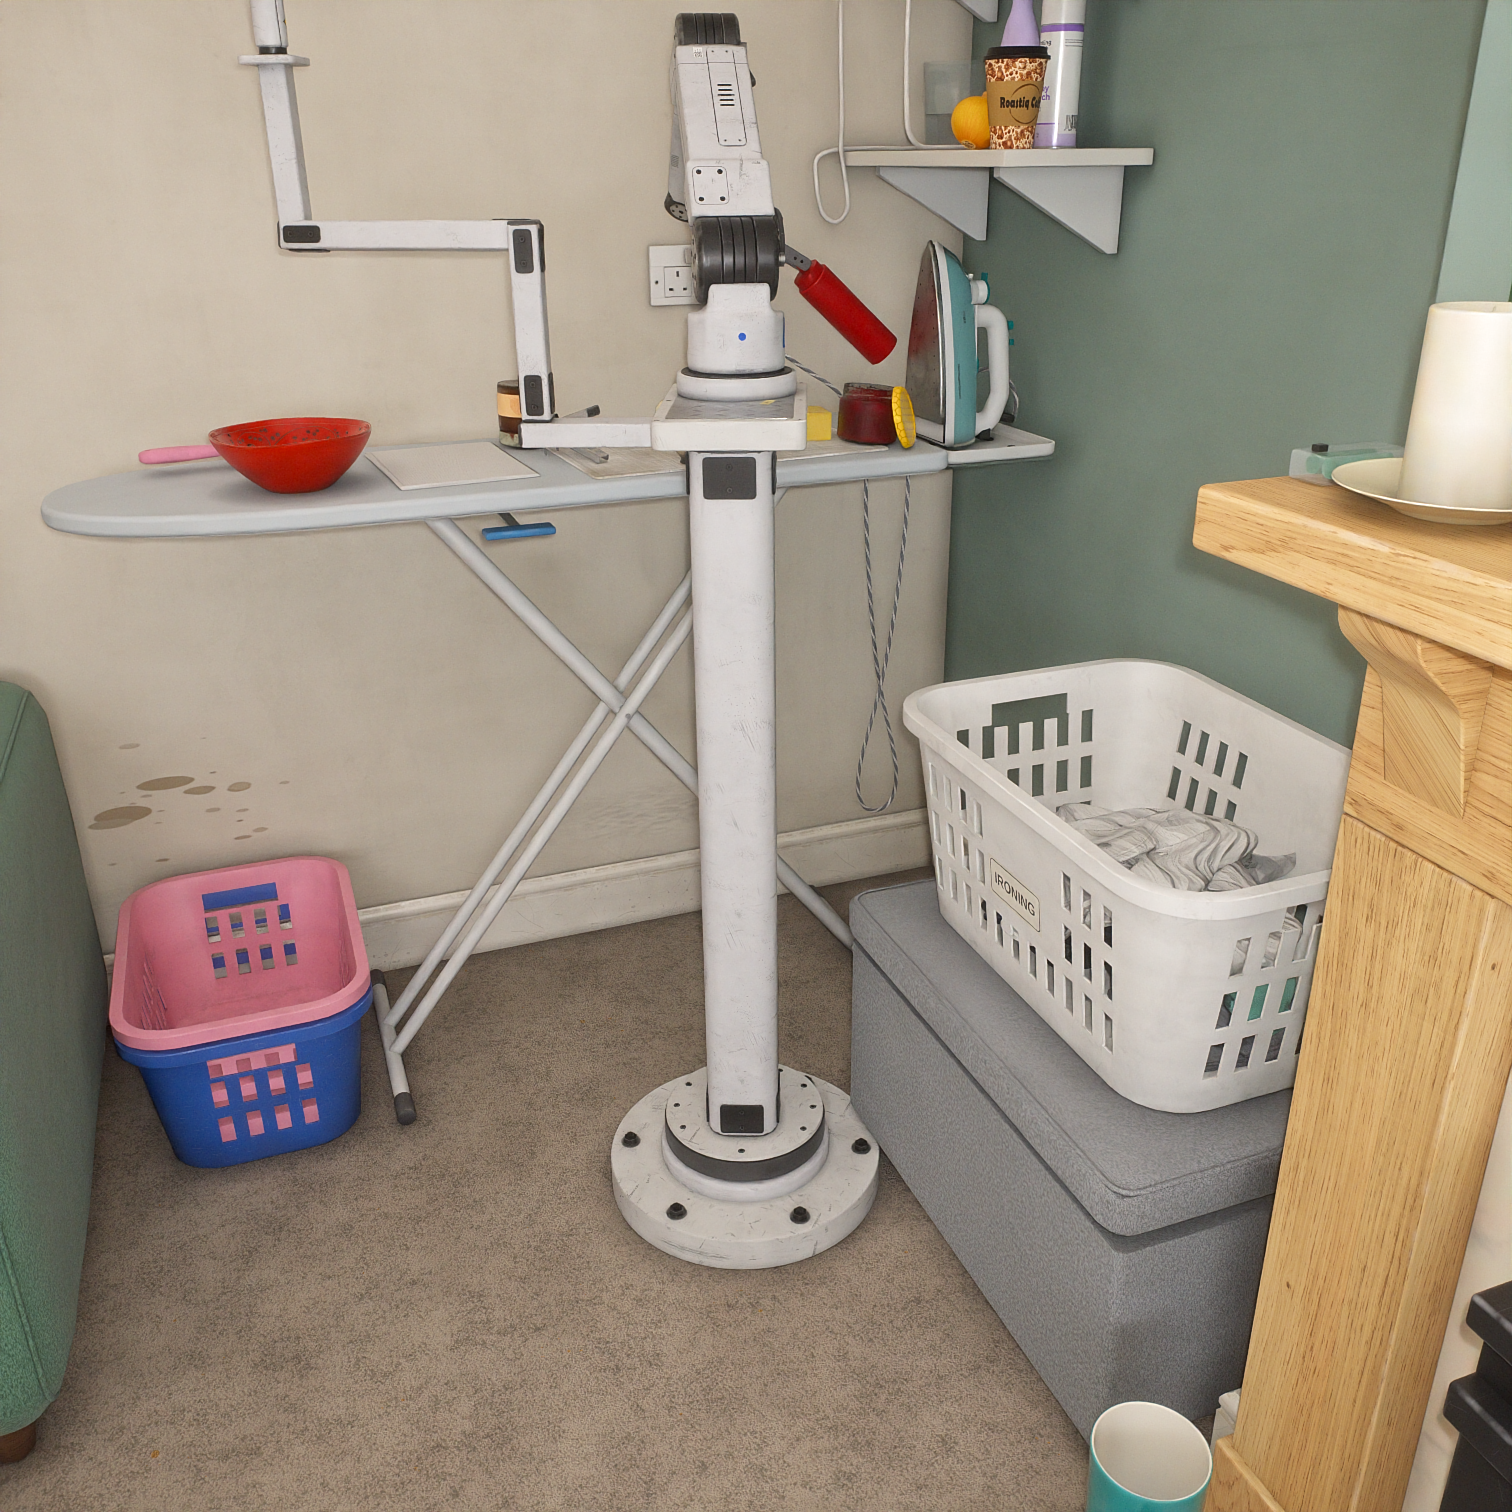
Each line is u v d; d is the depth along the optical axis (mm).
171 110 1799
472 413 2077
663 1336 1618
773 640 1528
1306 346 1573
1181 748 1905
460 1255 1741
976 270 2226
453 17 1875
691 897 2516
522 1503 1419
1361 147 1456
